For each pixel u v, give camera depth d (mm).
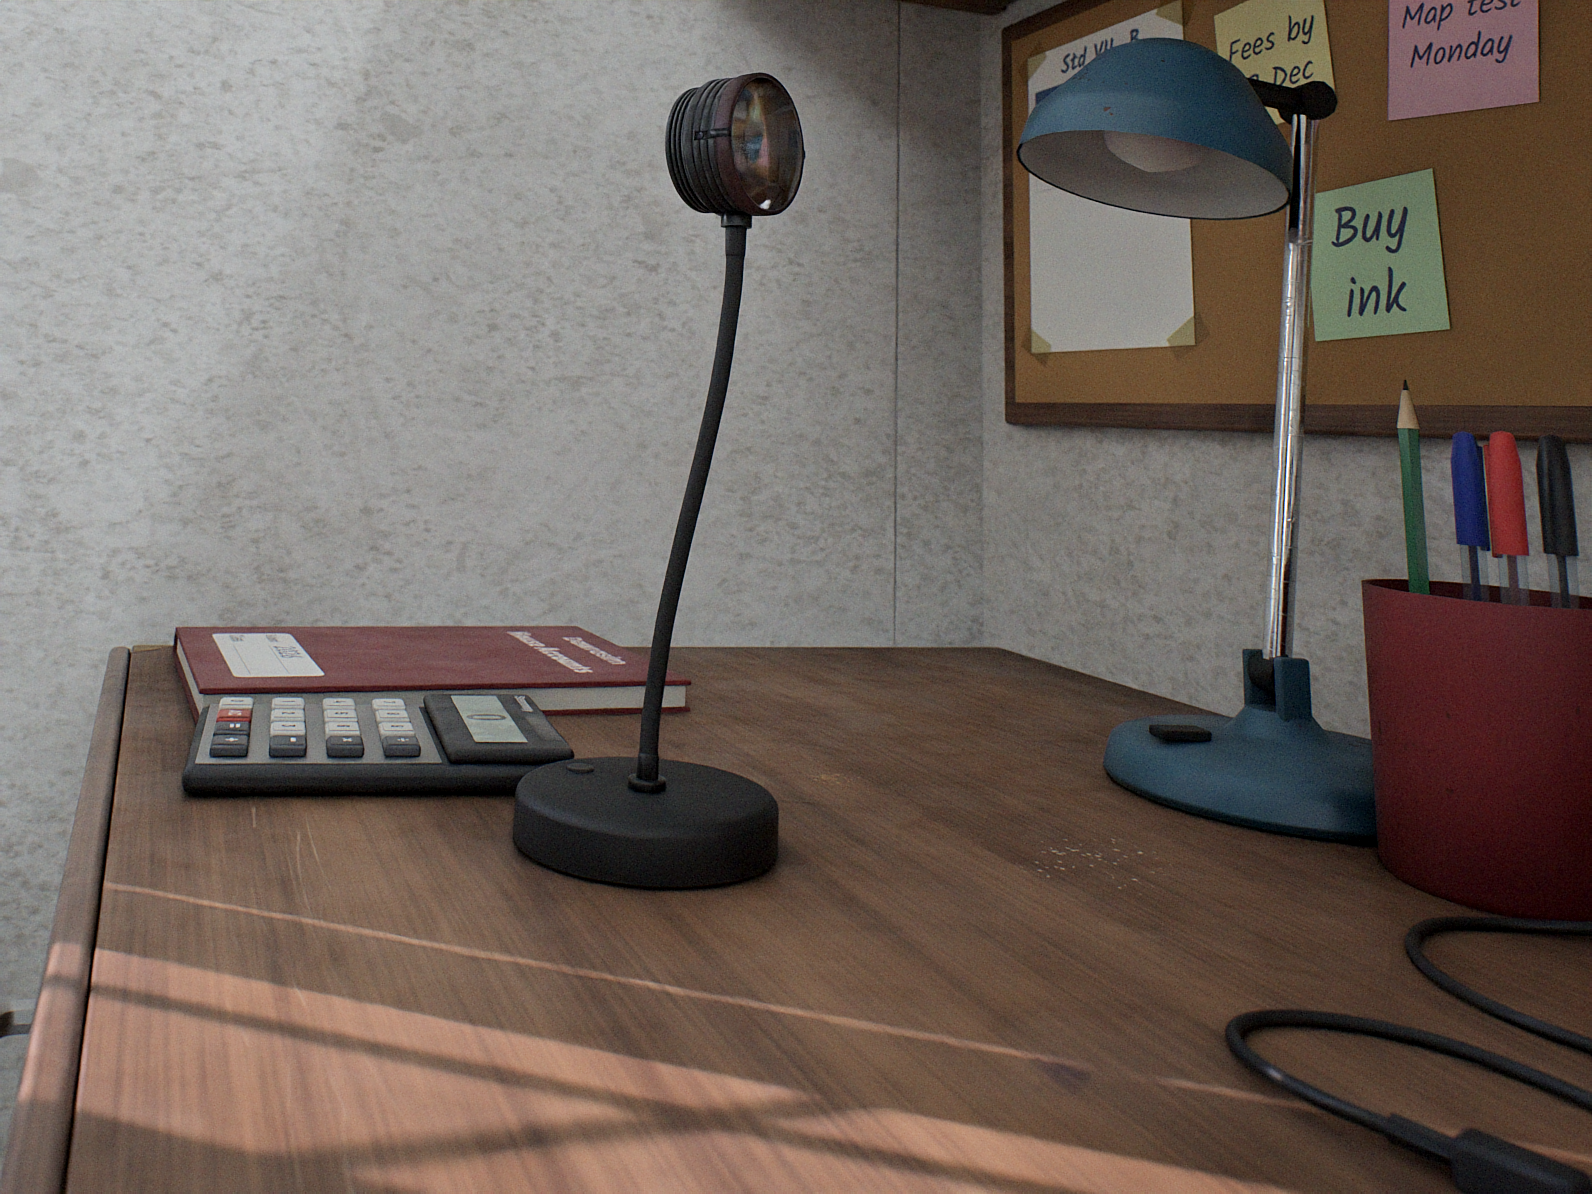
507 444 851
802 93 962
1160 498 782
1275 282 700
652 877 399
